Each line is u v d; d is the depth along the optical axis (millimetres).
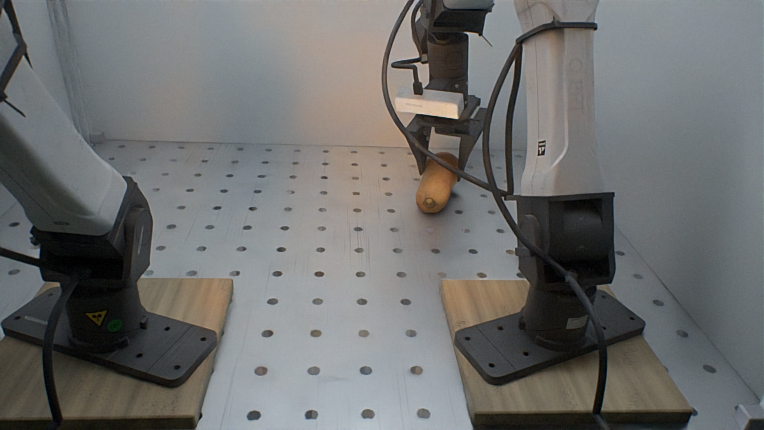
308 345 589
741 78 587
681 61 689
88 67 957
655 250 738
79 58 949
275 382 542
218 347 579
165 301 611
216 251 730
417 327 622
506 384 532
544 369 552
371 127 1039
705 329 637
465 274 715
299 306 643
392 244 767
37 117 388
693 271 659
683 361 598
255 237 764
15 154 382
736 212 591
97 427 481
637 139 786
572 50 516
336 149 1038
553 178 520
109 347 525
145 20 926
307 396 530
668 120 713
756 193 563
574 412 509
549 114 523
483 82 1011
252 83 987
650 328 642
